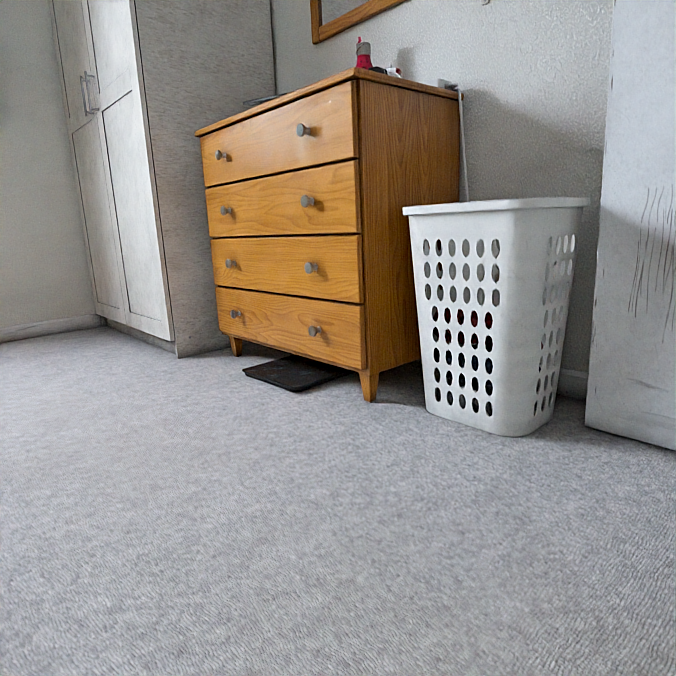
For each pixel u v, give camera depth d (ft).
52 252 8.070
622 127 3.051
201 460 3.404
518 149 4.252
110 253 7.360
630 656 1.726
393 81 3.836
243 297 5.458
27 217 7.760
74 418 4.303
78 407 4.580
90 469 3.340
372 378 4.302
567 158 3.954
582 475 2.968
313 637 1.883
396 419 3.963
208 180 5.575
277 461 3.340
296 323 4.763
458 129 4.527
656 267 3.054
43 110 7.692
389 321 4.258
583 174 3.884
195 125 5.907
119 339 7.528
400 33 4.955
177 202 5.896
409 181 4.175
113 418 4.263
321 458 3.355
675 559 2.202
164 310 6.052
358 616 1.976
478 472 3.068
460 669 1.715
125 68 5.651
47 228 7.971
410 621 1.938
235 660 1.795
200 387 5.012
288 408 4.316
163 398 4.727
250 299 5.349
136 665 1.788
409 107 4.047
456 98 4.396
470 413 3.712
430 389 3.971
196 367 5.763
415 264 3.791
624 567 2.172
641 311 3.167
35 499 2.978
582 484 2.869
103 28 5.952
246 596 2.113
